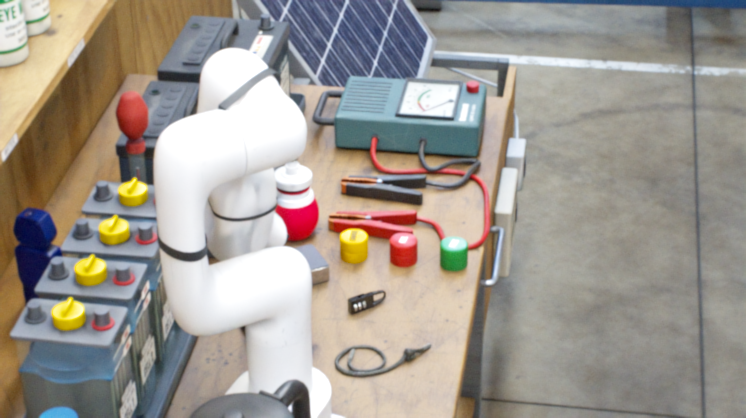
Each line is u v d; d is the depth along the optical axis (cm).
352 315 226.1
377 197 252.4
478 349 304.5
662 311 377.1
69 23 215.2
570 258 396.6
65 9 219.1
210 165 173.1
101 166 262.4
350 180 254.3
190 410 208.5
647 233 405.9
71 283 198.9
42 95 198.6
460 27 509.7
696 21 511.5
